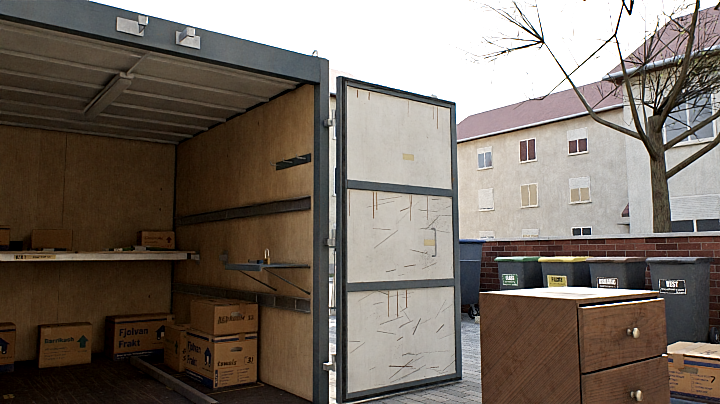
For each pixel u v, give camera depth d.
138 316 5.209
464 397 3.716
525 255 8.106
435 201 4.149
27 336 5.087
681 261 5.552
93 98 4.352
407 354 3.858
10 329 4.582
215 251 5.049
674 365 2.982
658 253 6.599
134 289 5.684
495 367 1.993
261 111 4.460
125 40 2.985
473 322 7.734
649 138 9.274
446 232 4.191
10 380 4.268
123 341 5.070
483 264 8.726
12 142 5.145
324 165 3.695
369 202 3.768
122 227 5.664
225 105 4.572
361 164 3.755
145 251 5.019
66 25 2.815
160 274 5.854
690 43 8.049
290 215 3.986
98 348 5.435
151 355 5.212
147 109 4.613
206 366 4.045
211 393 3.845
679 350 3.064
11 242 4.759
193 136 5.790
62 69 3.668
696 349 3.098
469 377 4.313
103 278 5.516
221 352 3.988
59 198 5.340
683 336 5.548
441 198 4.190
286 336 3.931
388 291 3.802
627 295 1.950
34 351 5.110
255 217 4.436
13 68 3.645
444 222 4.188
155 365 4.822
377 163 3.840
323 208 3.661
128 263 5.670
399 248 3.896
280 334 4.002
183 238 5.746
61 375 4.437
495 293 2.014
